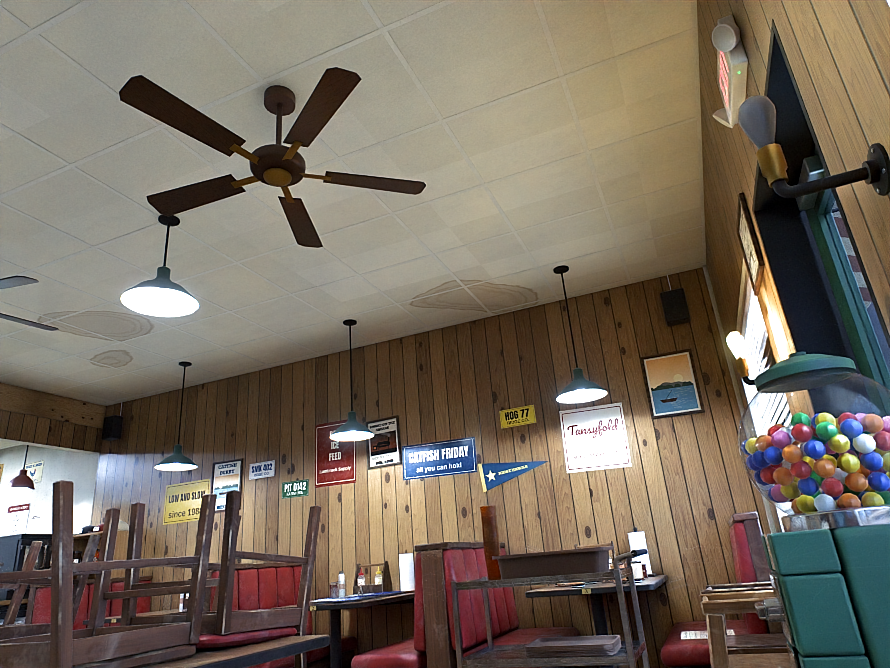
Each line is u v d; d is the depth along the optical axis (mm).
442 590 3648
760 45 1601
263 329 5270
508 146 3199
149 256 3963
